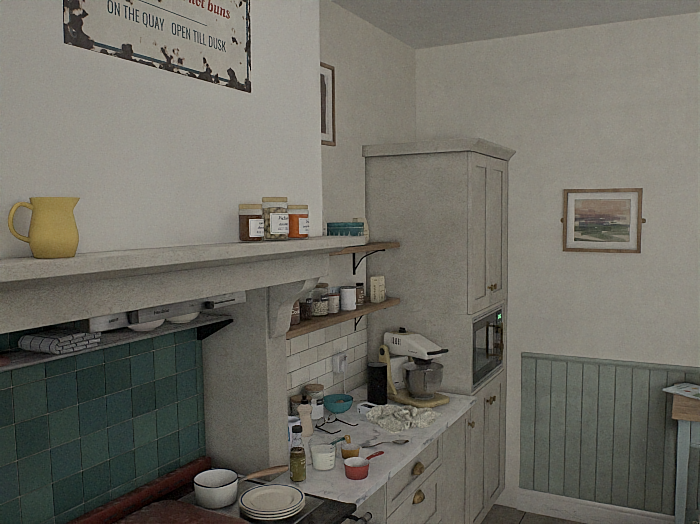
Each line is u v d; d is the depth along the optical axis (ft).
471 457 10.752
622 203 11.403
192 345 7.420
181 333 7.253
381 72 11.758
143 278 4.713
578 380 12.022
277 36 6.238
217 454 7.591
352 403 10.261
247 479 7.301
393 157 10.974
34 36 3.919
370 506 7.760
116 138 4.524
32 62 3.914
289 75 6.444
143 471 6.779
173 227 5.057
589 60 11.532
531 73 12.055
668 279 11.163
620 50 11.264
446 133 12.965
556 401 12.251
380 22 11.247
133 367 6.627
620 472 11.760
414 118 13.197
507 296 12.568
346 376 10.795
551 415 12.316
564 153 11.873
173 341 7.144
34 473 5.613
